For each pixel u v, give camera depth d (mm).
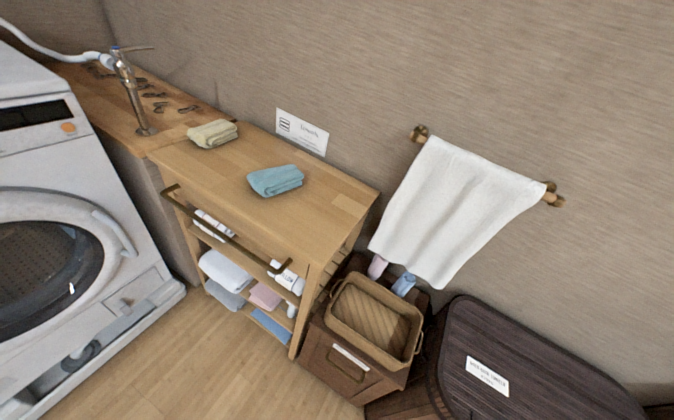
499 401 554
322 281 777
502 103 469
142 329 996
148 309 1058
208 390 922
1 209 471
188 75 867
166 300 1059
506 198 479
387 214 647
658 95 370
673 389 611
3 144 458
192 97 901
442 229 575
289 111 732
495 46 430
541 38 398
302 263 535
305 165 719
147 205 853
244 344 1056
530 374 614
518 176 456
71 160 562
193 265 1075
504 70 442
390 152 642
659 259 481
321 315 709
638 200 448
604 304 581
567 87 414
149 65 946
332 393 1002
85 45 903
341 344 665
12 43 765
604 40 367
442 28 453
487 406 543
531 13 389
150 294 1006
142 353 956
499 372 600
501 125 489
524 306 696
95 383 867
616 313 579
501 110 476
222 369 977
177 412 861
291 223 545
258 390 955
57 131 513
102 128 662
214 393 920
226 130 699
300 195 619
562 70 406
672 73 353
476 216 533
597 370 663
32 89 457
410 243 663
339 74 596
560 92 421
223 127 690
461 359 603
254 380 975
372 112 607
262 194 566
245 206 551
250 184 579
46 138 504
